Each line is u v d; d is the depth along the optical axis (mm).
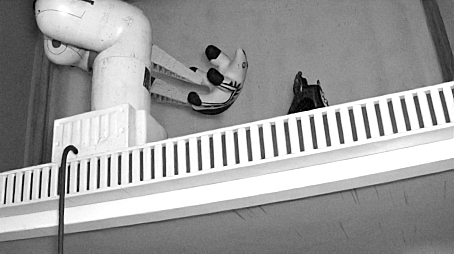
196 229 808
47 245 860
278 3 1681
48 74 1835
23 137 1895
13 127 1851
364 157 562
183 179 579
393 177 568
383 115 530
